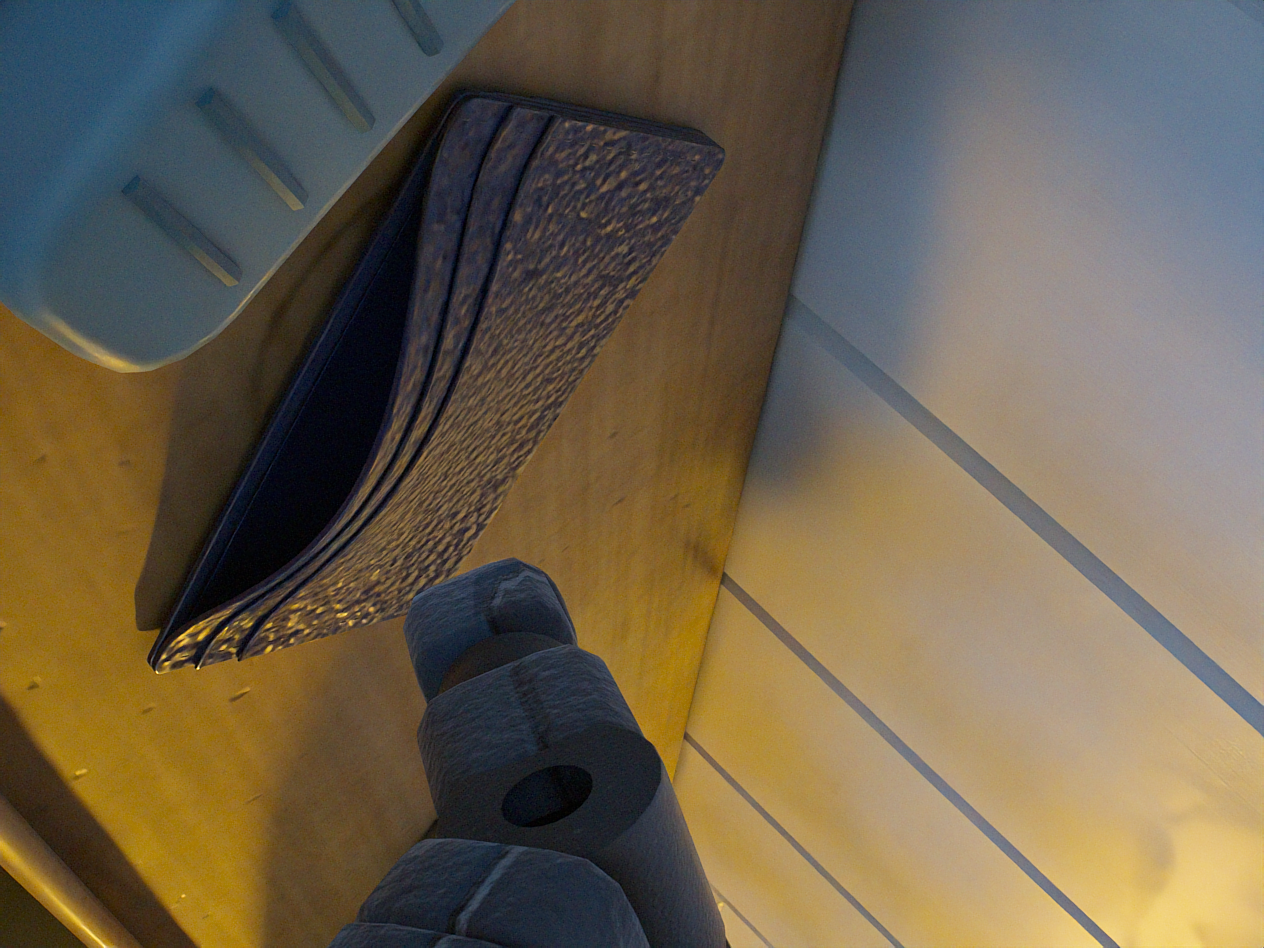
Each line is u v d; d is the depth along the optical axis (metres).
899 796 0.446
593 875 0.091
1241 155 0.208
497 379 0.226
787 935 0.630
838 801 0.487
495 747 0.107
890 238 0.287
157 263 0.128
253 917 0.344
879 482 0.345
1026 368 0.278
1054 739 0.352
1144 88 0.215
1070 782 0.358
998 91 0.240
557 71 0.198
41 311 0.123
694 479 0.357
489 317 0.207
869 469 0.345
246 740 0.272
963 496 0.321
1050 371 0.273
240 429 0.201
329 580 0.234
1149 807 0.335
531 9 0.184
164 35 0.114
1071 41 0.220
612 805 0.097
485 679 0.116
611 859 0.093
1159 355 0.247
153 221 0.124
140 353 0.135
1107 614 0.304
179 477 0.198
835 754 0.465
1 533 0.177
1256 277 0.219
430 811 0.388
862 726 0.436
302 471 0.215
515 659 0.121
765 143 0.260
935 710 0.393
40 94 0.117
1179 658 0.293
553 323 0.232
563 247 0.218
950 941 0.486
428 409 0.204
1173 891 0.349
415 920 0.090
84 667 0.212
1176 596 0.282
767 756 0.513
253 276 0.140
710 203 0.260
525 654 0.122
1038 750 0.361
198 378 0.186
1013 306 0.270
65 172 0.116
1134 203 0.231
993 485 0.312
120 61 0.114
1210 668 0.290
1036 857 0.398
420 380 0.196
